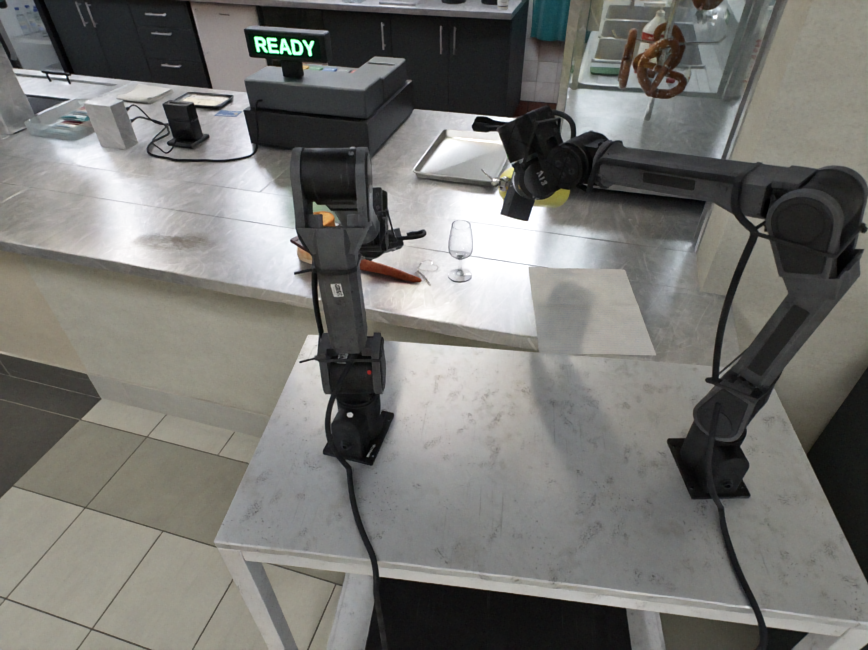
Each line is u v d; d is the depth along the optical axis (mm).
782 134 958
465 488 780
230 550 733
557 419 873
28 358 2221
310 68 1942
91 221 1441
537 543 717
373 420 818
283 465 813
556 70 4306
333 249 621
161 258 1305
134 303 1798
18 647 1547
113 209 1489
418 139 1837
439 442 842
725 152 1204
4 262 1862
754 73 1099
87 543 1775
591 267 1257
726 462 723
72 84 2319
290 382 942
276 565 1710
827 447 1263
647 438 843
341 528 736
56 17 4506
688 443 785
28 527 1820
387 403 903
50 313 1977
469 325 1107
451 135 1838
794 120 940
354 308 681
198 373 1945
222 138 1859
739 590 670
